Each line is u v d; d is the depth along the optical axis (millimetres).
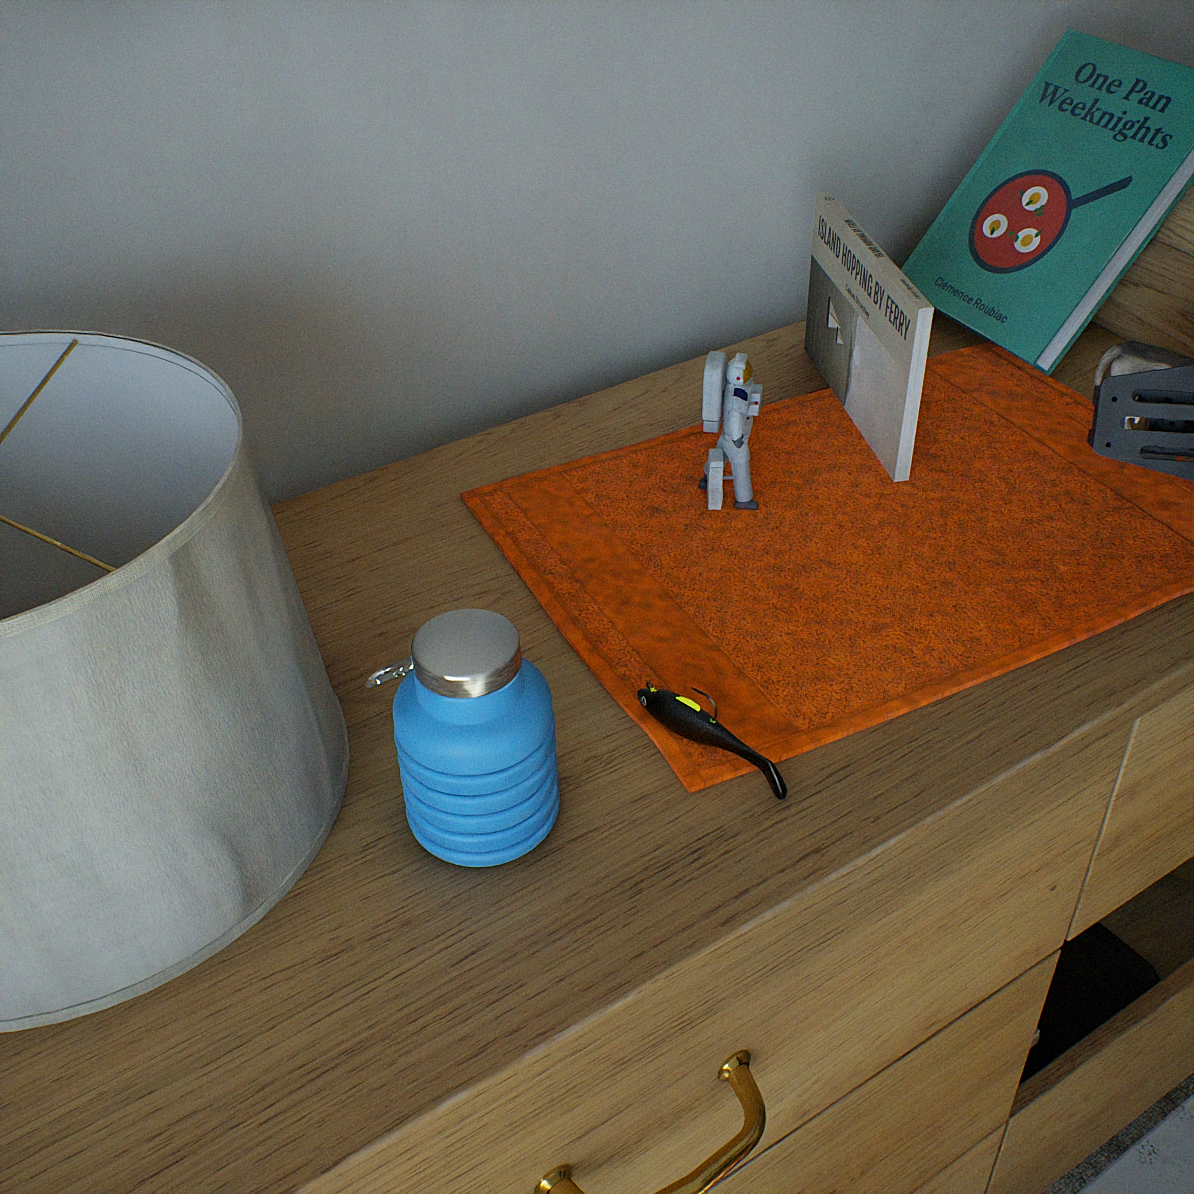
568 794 679
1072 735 706
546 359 1024
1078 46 1041
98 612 502
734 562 826
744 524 858
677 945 603
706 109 988
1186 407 701
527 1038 567
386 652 770
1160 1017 1114
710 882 632
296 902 627
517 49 876
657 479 902
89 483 731
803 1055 736
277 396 908
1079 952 1322
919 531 848
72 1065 561
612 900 624
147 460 713
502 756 592
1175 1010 1130
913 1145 923
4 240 757
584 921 615
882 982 745
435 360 966
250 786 594
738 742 674
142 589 514
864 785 679
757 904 621
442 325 954
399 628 787
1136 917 1389
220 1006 582
